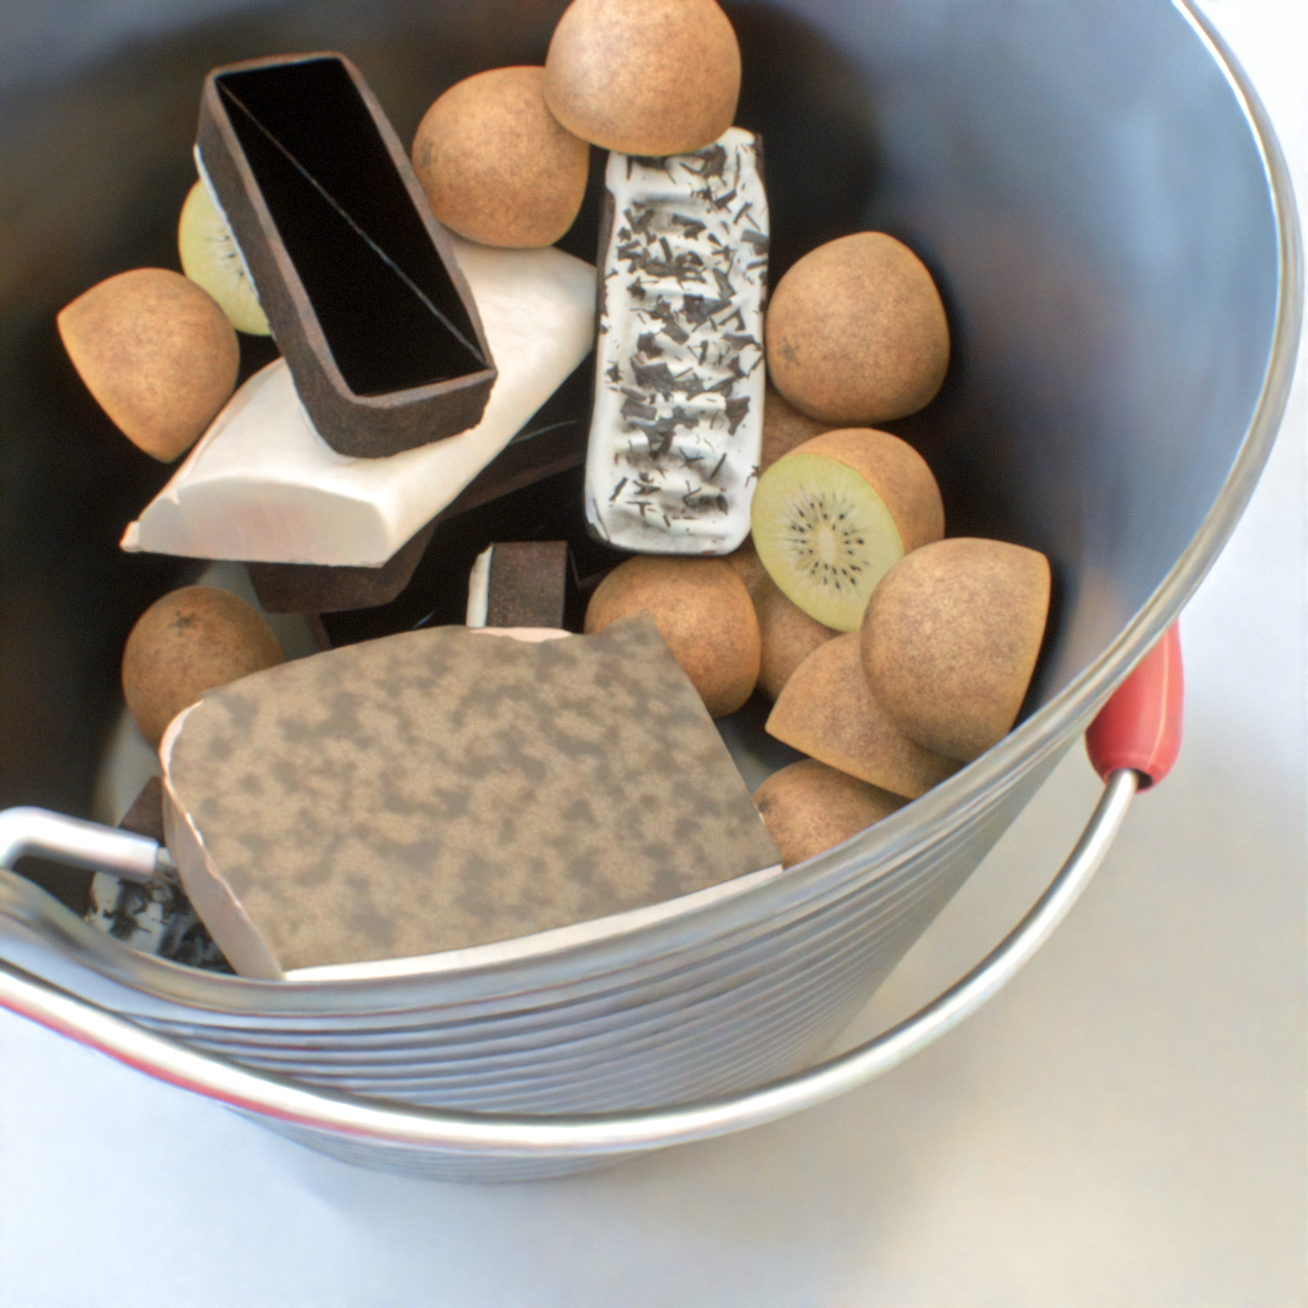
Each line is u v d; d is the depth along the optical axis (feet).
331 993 0.677
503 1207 1.337
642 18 1.291
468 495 1.522
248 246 1.289
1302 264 0.887
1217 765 1.565
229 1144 1.366
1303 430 1.804
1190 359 1.031
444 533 1.529
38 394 1.423
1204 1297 1.279
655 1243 1.320
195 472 1.310
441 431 1.269
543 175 1.390
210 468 1.301
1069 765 1.568
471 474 1.329
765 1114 0.810
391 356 1.222
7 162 1.305
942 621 1.197
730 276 1.408
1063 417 1.260
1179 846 1.517
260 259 1.266
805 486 1.361
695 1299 1.293
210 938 1.253
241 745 1.178
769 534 1.418
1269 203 0.922
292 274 1.231
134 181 1.421
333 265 1.248
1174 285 1.074
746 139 1.402
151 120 1.399
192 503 1.312
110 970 0.646
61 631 1.502
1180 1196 1.330
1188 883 1.495
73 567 1.515
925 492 1.352
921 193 1.382
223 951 1.138
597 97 1.317
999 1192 1.338
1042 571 1.218
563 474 1.555
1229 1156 1.348
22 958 0.642
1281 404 0.829
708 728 1.346
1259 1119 1.365
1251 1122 1.364
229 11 1.380
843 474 1.327
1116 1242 1.310
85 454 1.501
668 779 1.292
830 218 1.483
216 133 1.291
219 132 1.283
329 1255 1.312
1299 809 1.536
